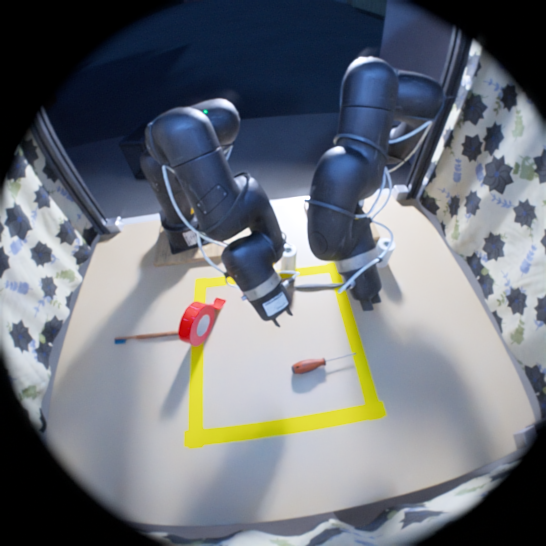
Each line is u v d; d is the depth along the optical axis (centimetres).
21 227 50.8
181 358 57.9
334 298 66.4
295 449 47.2
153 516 39.6
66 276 65.8
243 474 44.7
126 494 41.6
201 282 70.0
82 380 54.5
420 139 47.5
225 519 40.2
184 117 31.8
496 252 60.6
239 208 39.6
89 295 68.1
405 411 50.4
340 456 46.2
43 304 56.6
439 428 48.1
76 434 47.5
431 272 70.5
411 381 53.9
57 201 64.7
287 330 61.5
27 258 52.8
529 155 45.8
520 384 51.7
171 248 74.5
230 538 35.0
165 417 50.5
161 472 44.5
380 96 31.9
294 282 69.5
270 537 37.1
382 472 44.2
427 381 53.7
